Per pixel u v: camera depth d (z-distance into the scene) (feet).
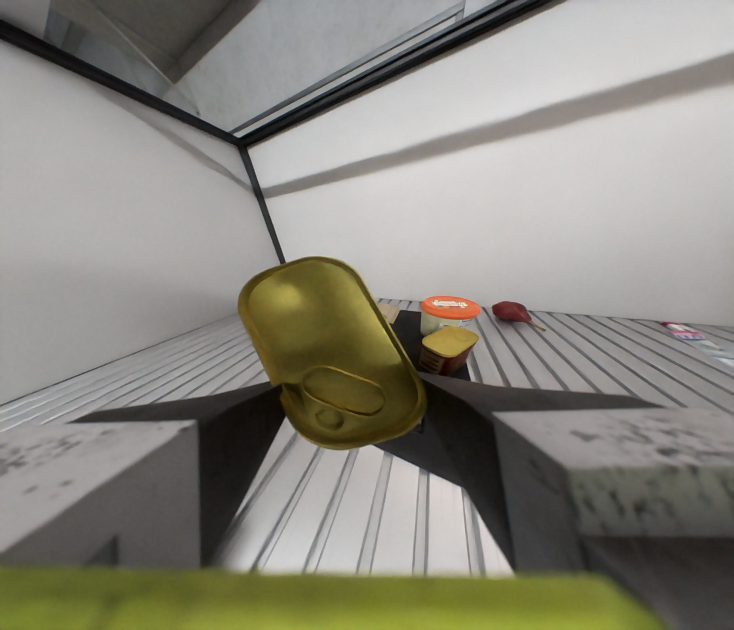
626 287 1.266
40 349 1.023
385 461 0.617
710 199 0.937
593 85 0.885
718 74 0.760
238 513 0.503
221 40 1.856
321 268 0.234
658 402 0.722
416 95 1.138
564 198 1.140
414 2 1.294
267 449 0.178
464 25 0.906
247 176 1.913
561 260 1.324
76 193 1.039
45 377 1.053
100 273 1.165
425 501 0.517
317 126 1.450
